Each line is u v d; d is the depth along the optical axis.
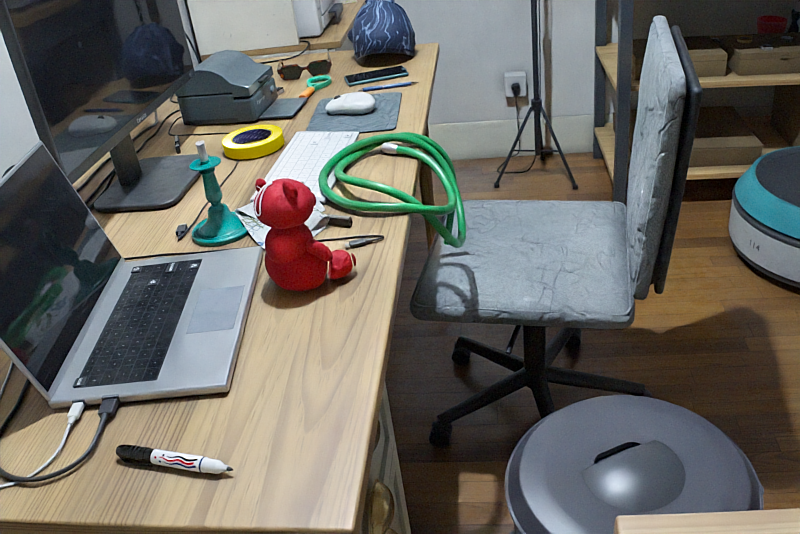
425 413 1.825
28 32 0.964
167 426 0.788
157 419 0.799
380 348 0.866
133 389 0.824
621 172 2.432
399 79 1.726
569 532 0.957
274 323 0.932
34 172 0.932
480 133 3.020
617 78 2.278
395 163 1.312
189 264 1.053
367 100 1.524
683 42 1.320
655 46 1.303
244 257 1.054
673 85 1.102
